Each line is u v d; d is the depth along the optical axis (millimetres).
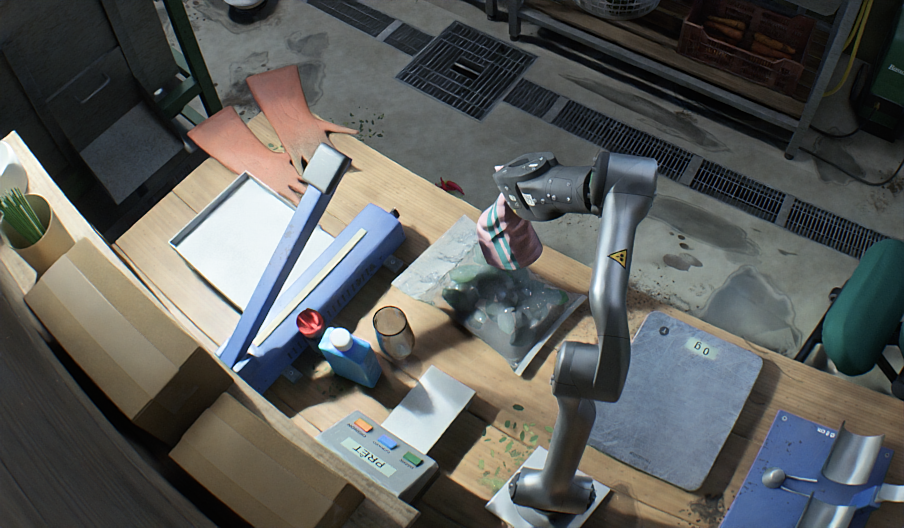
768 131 2582
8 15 1435
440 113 2692
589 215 2317
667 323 1101
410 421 955
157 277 1176
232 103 2714
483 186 2421
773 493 835
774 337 1895
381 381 1048
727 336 1098
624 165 748
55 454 280
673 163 2587
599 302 647
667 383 1009
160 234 1257
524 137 2597
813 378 1007
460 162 2505
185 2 3226
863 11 2681
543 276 1220
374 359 1003
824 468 807
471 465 928
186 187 1357
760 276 2082
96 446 386
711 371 1019
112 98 1844
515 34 2977
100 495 283
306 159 1408
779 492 835
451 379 1018
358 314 1151
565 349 649
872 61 2845
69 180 1751
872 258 1619
